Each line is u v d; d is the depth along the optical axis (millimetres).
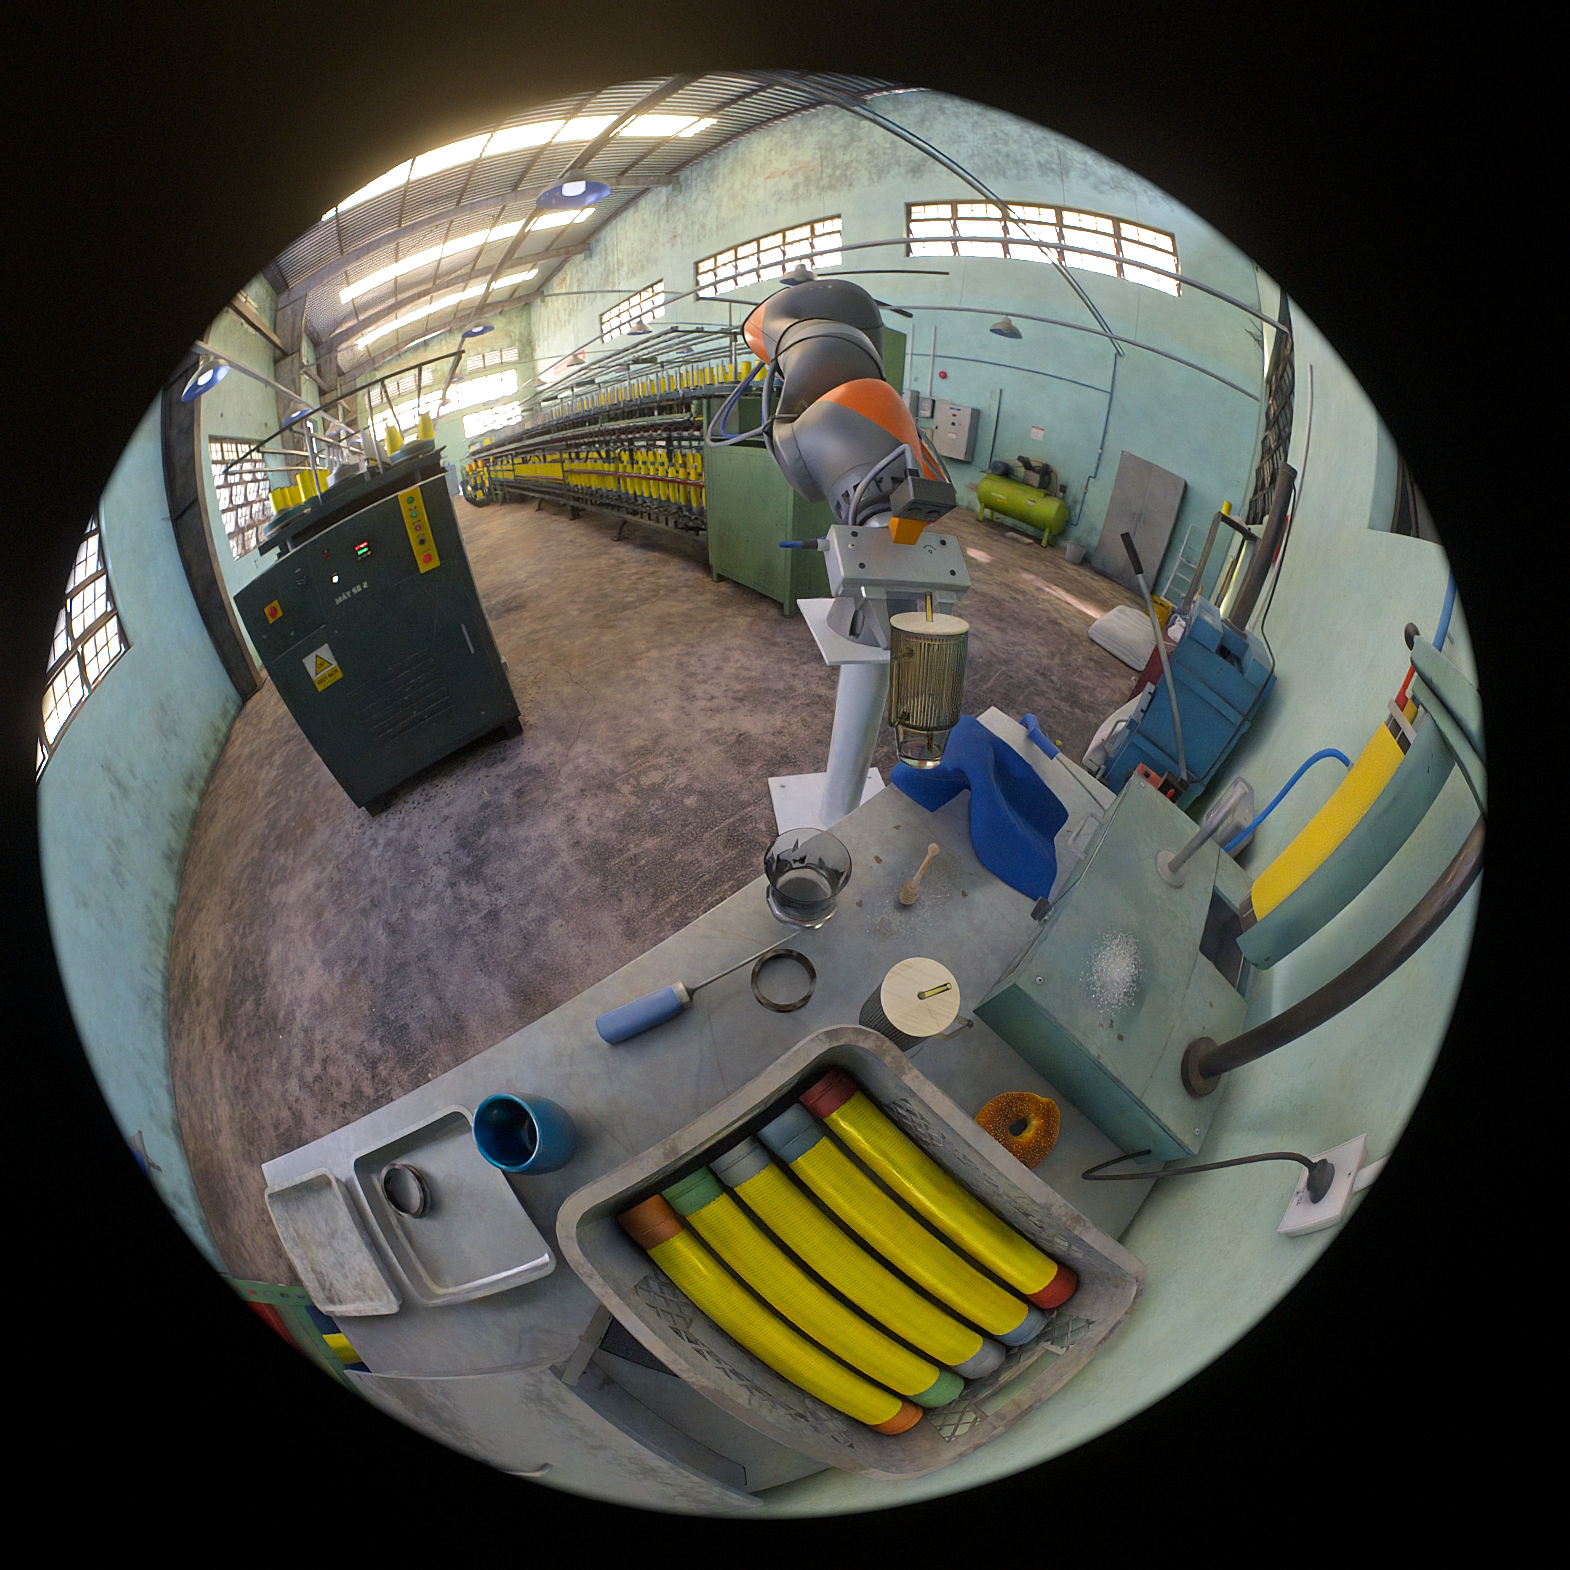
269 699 2545
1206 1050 245
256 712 2420
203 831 1439
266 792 1708
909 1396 98
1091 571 4324
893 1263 221
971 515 5511
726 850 1546
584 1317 186
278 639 890
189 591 1364
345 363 5780
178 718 1359
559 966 1241
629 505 3617
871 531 355
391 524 1013
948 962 459
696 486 2731
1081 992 328
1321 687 407
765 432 427
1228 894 374
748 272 2531
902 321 4169
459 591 1365
